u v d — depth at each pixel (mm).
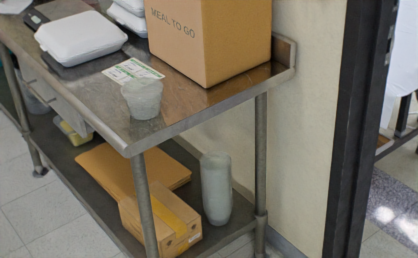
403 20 2263
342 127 1642
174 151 2419
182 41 1619
